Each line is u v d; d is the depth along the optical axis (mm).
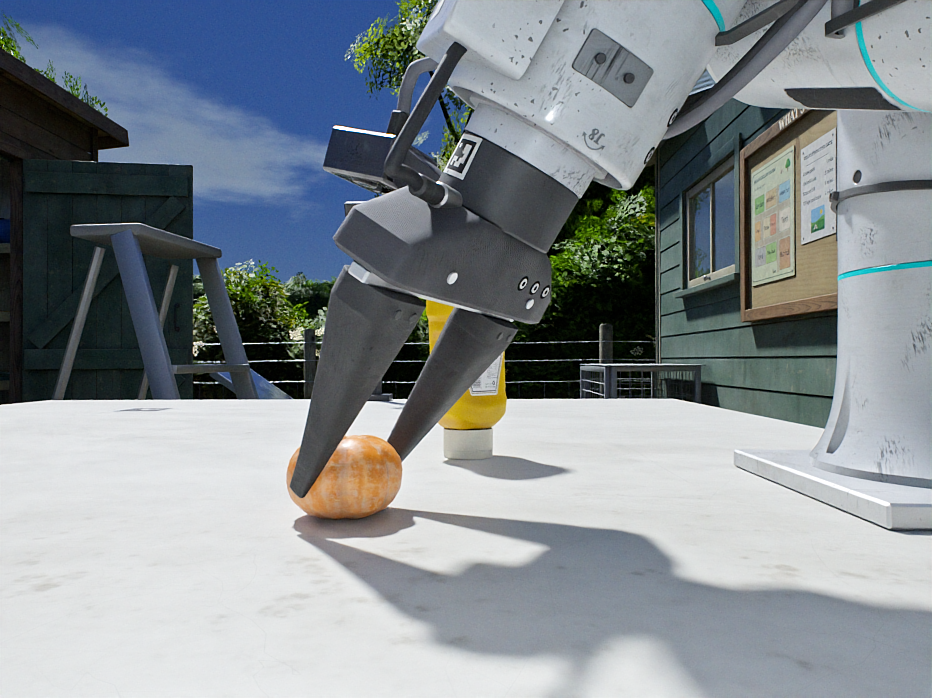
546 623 212
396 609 224
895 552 292
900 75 256
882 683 175
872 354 407
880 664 185
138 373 3472
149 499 406
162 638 203
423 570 265
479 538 313
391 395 1397
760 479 466
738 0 283
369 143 340
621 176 294
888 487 369
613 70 269
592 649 193
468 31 256
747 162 2623
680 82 285
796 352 2271
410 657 188
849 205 428
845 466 405
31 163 3433
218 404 1285
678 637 202
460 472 496
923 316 383
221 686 173
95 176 3444
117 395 3459
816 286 2099
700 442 673
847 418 428
